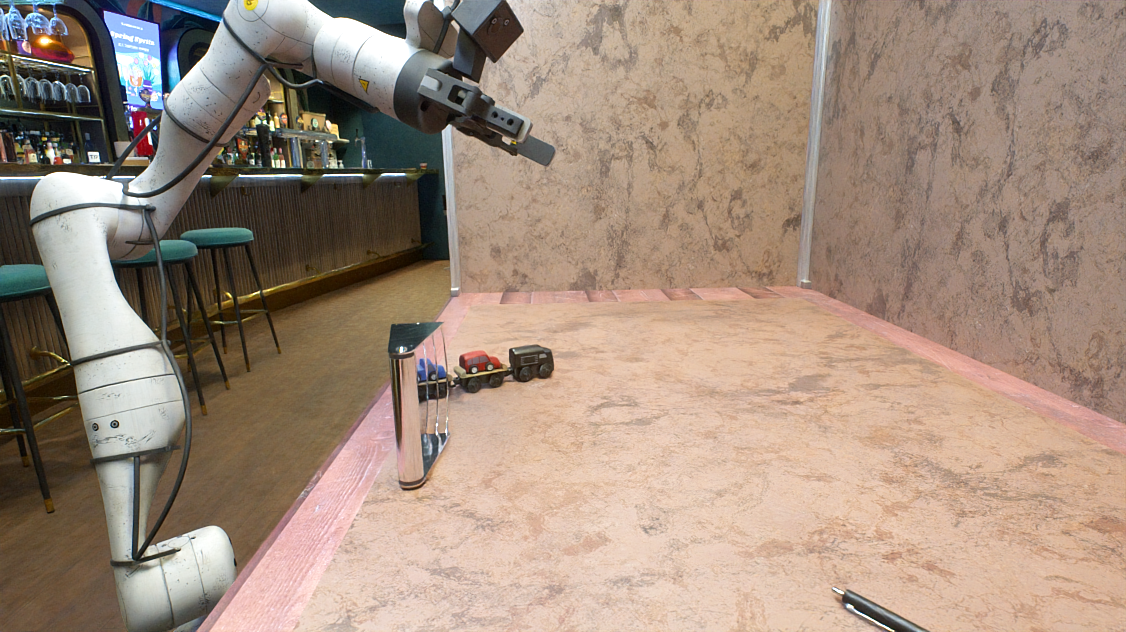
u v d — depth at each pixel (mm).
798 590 390
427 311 4533
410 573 413
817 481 525
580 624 364
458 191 1336
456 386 777
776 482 525
